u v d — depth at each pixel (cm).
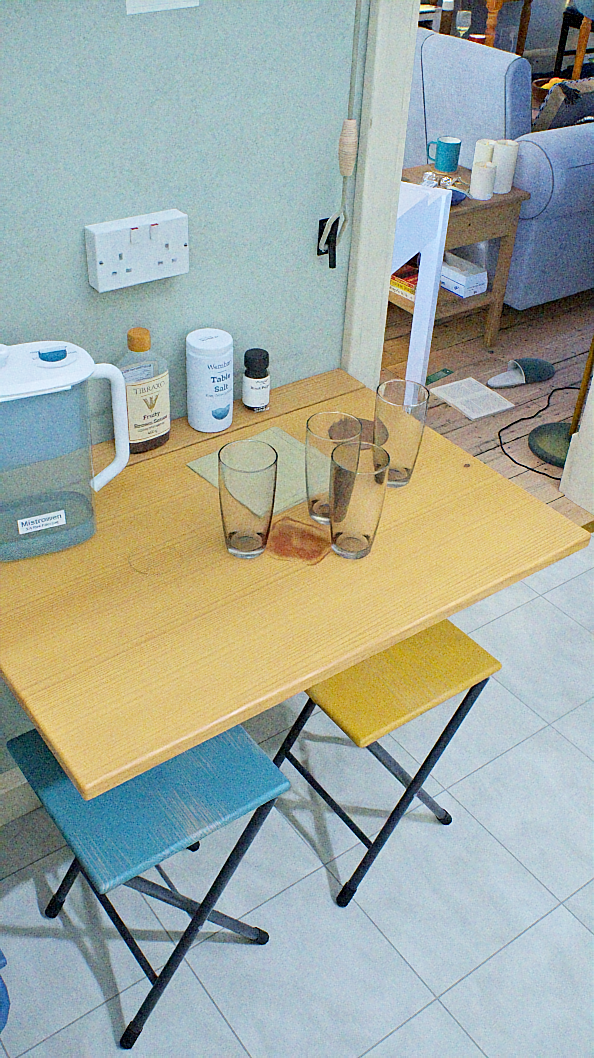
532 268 350.1
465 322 371.0
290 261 158.9
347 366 176.3
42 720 108.9
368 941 170.5
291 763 187.1
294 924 172.4
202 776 140.8
